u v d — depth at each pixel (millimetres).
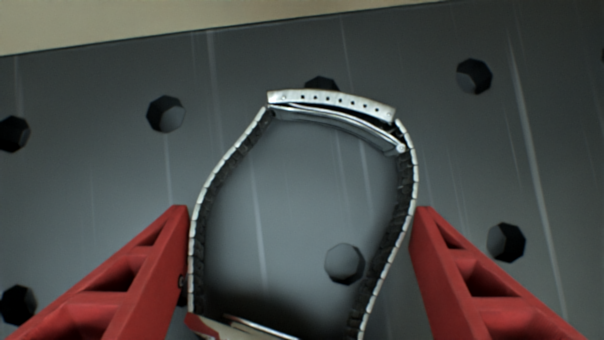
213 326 84
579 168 119
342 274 127
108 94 122
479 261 80
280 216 117
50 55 124
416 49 124
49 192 118
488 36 125
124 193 118
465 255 81
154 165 119
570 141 120
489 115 121
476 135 121
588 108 122
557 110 122
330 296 114
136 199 118
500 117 121
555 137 121
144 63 124
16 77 123
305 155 120
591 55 124
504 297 71
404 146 102
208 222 117
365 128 103
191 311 90
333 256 127
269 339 84
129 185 119
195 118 121
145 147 120
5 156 120
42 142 120
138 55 124
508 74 123
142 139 120
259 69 124
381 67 124
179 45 125
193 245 96
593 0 127
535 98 122
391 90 123
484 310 68
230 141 120
